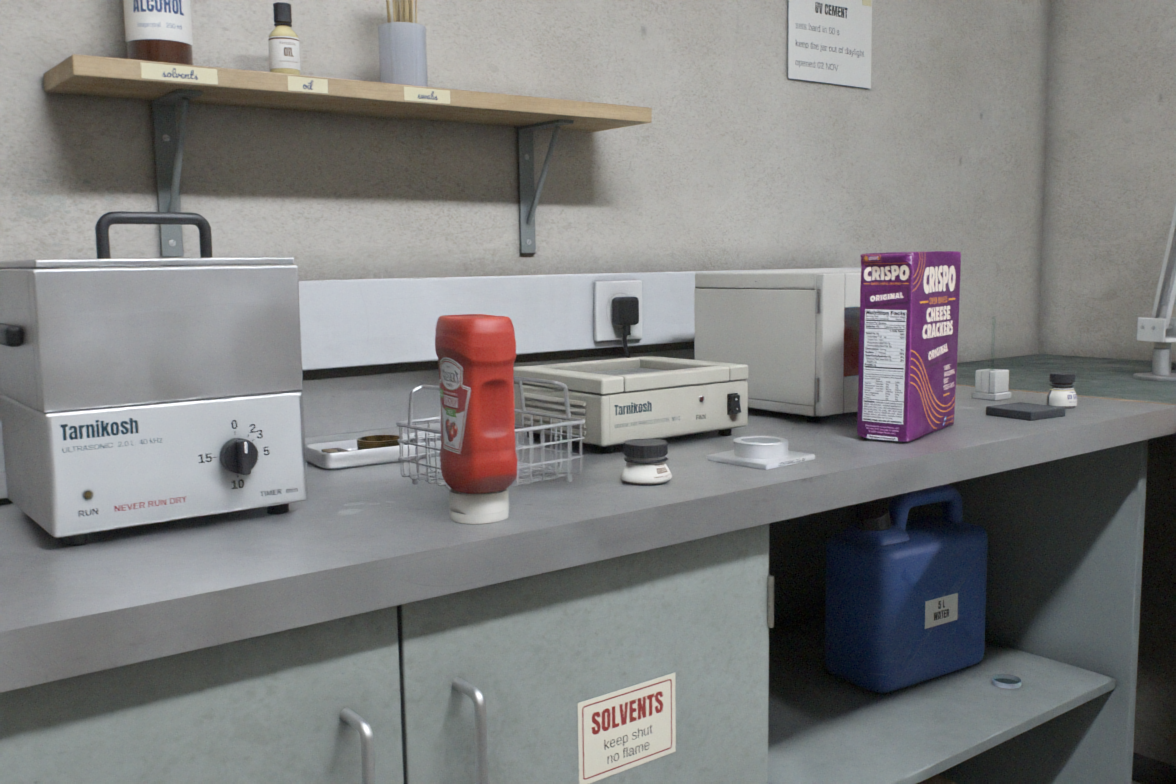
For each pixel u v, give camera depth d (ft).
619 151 5.294
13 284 2.792
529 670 2.958
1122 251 7.147
